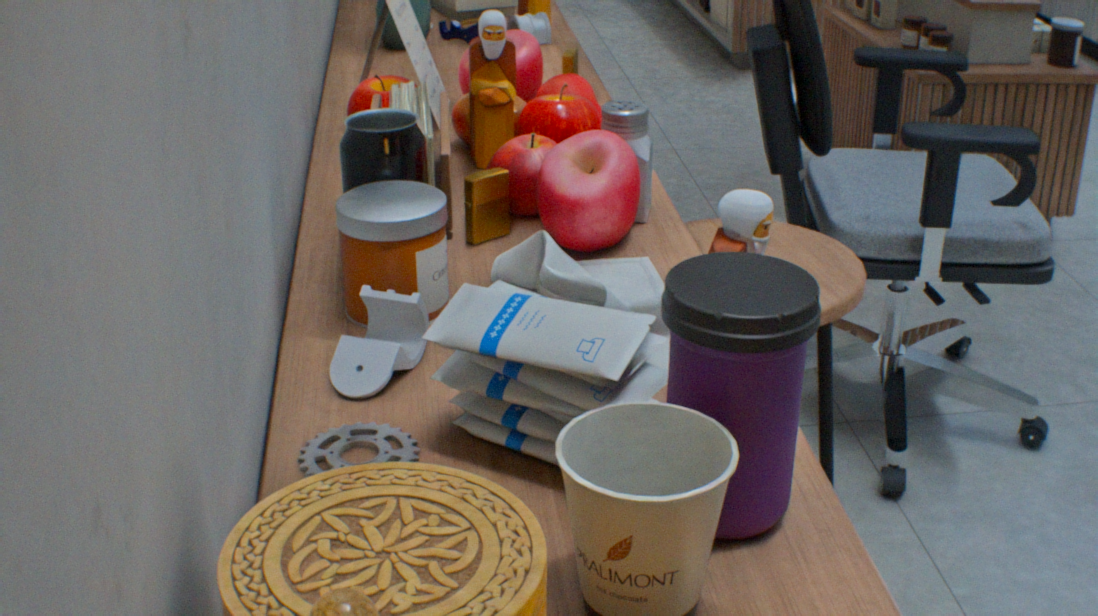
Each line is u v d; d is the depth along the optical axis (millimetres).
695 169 4035
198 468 523
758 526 641
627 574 558
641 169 1020
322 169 1165
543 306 685
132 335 414
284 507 488
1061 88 3298
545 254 839
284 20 1002
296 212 1045
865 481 2429
